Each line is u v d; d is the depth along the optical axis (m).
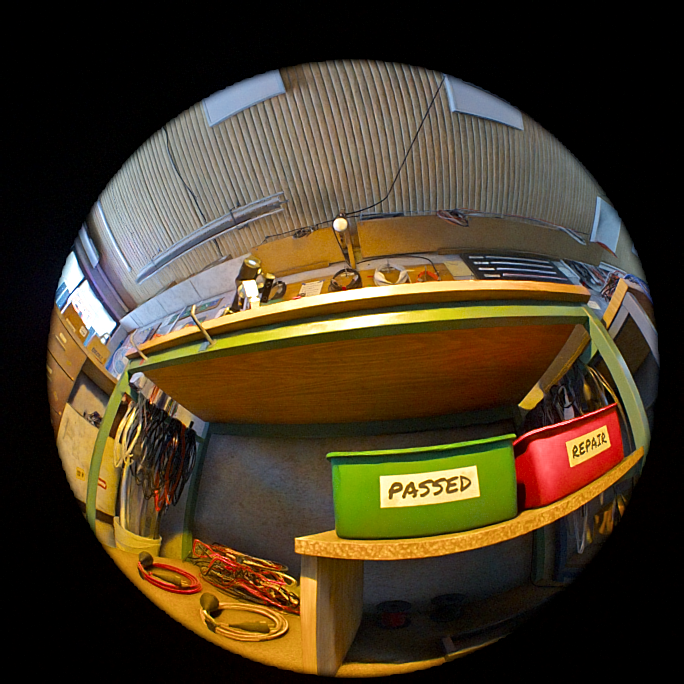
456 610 0.262
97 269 1.242
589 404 0.254
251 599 0.344
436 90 0.506
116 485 0.654
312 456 0.715
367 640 0.207
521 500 0.212
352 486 0.221
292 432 0.727
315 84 0.531
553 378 0.504
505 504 0.173
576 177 0.624
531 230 1.095
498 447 0.209
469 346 0.410
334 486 0.228
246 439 0.795
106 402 0.963
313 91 0.587
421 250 1.403
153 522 0.493
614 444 0.147
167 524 0.573
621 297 0.187
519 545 0.389
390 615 0.288
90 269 1.108
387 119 0.798
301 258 1.482
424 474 0.214
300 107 0.700
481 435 0.643
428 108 0.637
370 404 0.612
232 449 0.775
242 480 0.691
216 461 0.750
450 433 0.674
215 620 0.168
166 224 1.256
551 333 0.359
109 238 1.072
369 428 0.689
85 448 0.493
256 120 0.730
